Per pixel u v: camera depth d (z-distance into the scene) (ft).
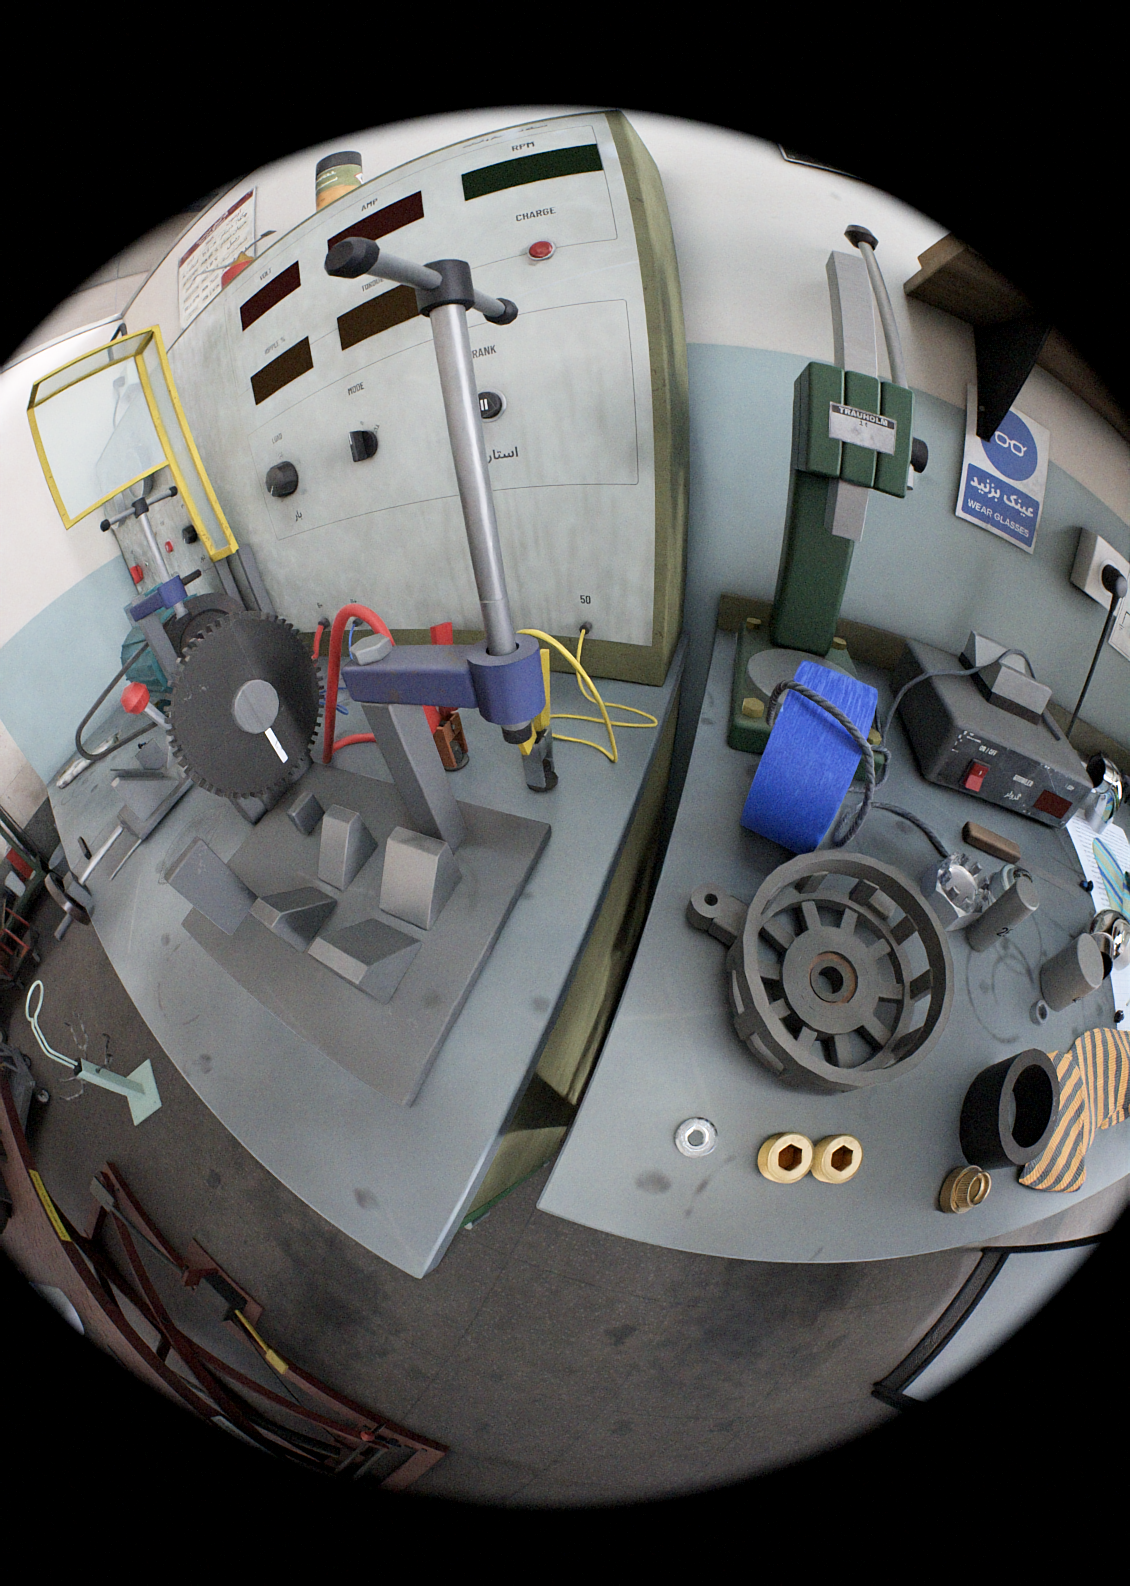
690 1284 1.612
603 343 0.649
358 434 0.997
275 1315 1.174
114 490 0.853
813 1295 1.229
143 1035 3.042
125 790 1.104
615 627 1.339
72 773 1.720
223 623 0.766
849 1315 0.921
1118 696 0.623
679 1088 0.573
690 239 0.418
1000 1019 0.472
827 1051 0.561
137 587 2.230
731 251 0.413
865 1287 1.085
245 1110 0.598
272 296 0.496
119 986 3.450
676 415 0.831
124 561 2.055
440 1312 1.536
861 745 0.561
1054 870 0.639
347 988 0.766
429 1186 0.528
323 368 0.815
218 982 0.809
